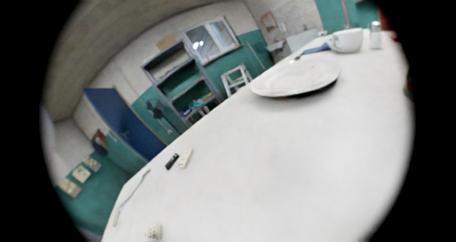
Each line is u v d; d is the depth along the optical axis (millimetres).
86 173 543
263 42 2206
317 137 80
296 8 969
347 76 98
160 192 131
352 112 63
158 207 102
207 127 251
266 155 104
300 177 63
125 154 1485
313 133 86
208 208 80
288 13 1167
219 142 173
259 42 2157
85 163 637
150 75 1419
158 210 96
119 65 1058
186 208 88
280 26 1491
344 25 545
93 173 713
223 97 2197
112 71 1014
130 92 1314
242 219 59
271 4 1240
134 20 713
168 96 1683
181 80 1714
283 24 1427
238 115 215
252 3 1495
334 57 167
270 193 68
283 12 1222
